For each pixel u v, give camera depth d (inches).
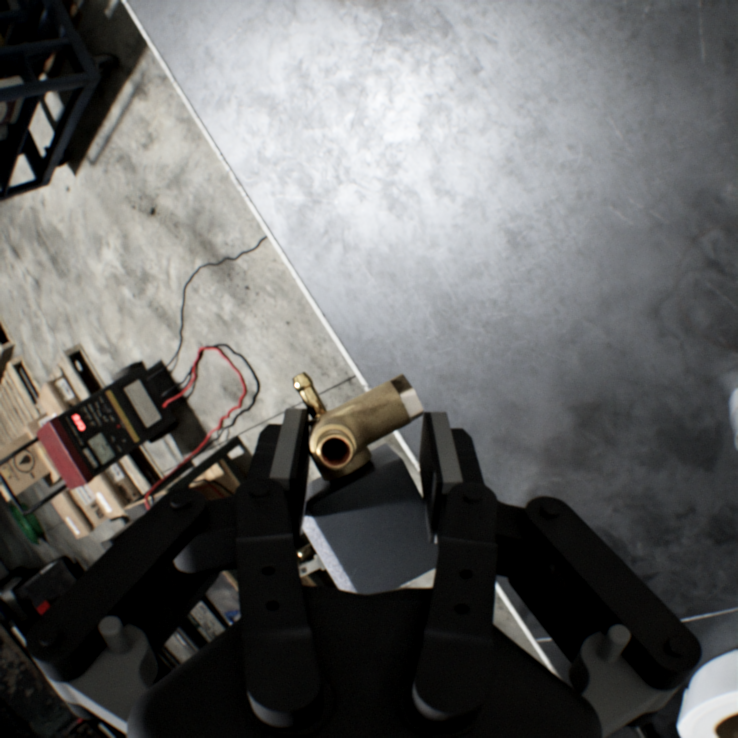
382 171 14.87
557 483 16.33
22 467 113.59
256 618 3.47
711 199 10.65
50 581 189.77
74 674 3.16
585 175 12.10
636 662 3.45
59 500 121.41
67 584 194.76
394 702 3.14
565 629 4.34
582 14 10.23
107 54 69.07
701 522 14.11
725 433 12.72
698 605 15.26
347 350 18.40
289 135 15.85
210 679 3.19
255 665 3.01
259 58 15.09
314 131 15.36
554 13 10.55
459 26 11.86
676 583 15.42
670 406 13.36
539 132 12.20
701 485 13.69
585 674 3.58
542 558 4.84
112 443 83.87
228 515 4.97
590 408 14.70
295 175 16.40
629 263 12.46
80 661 3.21
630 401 13.95
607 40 10.25
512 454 16.76
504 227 13.81
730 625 14.82
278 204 17.23
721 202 10.54
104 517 123.78
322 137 15.32
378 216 15.59
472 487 5.12
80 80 62.75
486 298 14.98
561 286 13.69
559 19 10.57
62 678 3.10
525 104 12.04
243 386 85.56
